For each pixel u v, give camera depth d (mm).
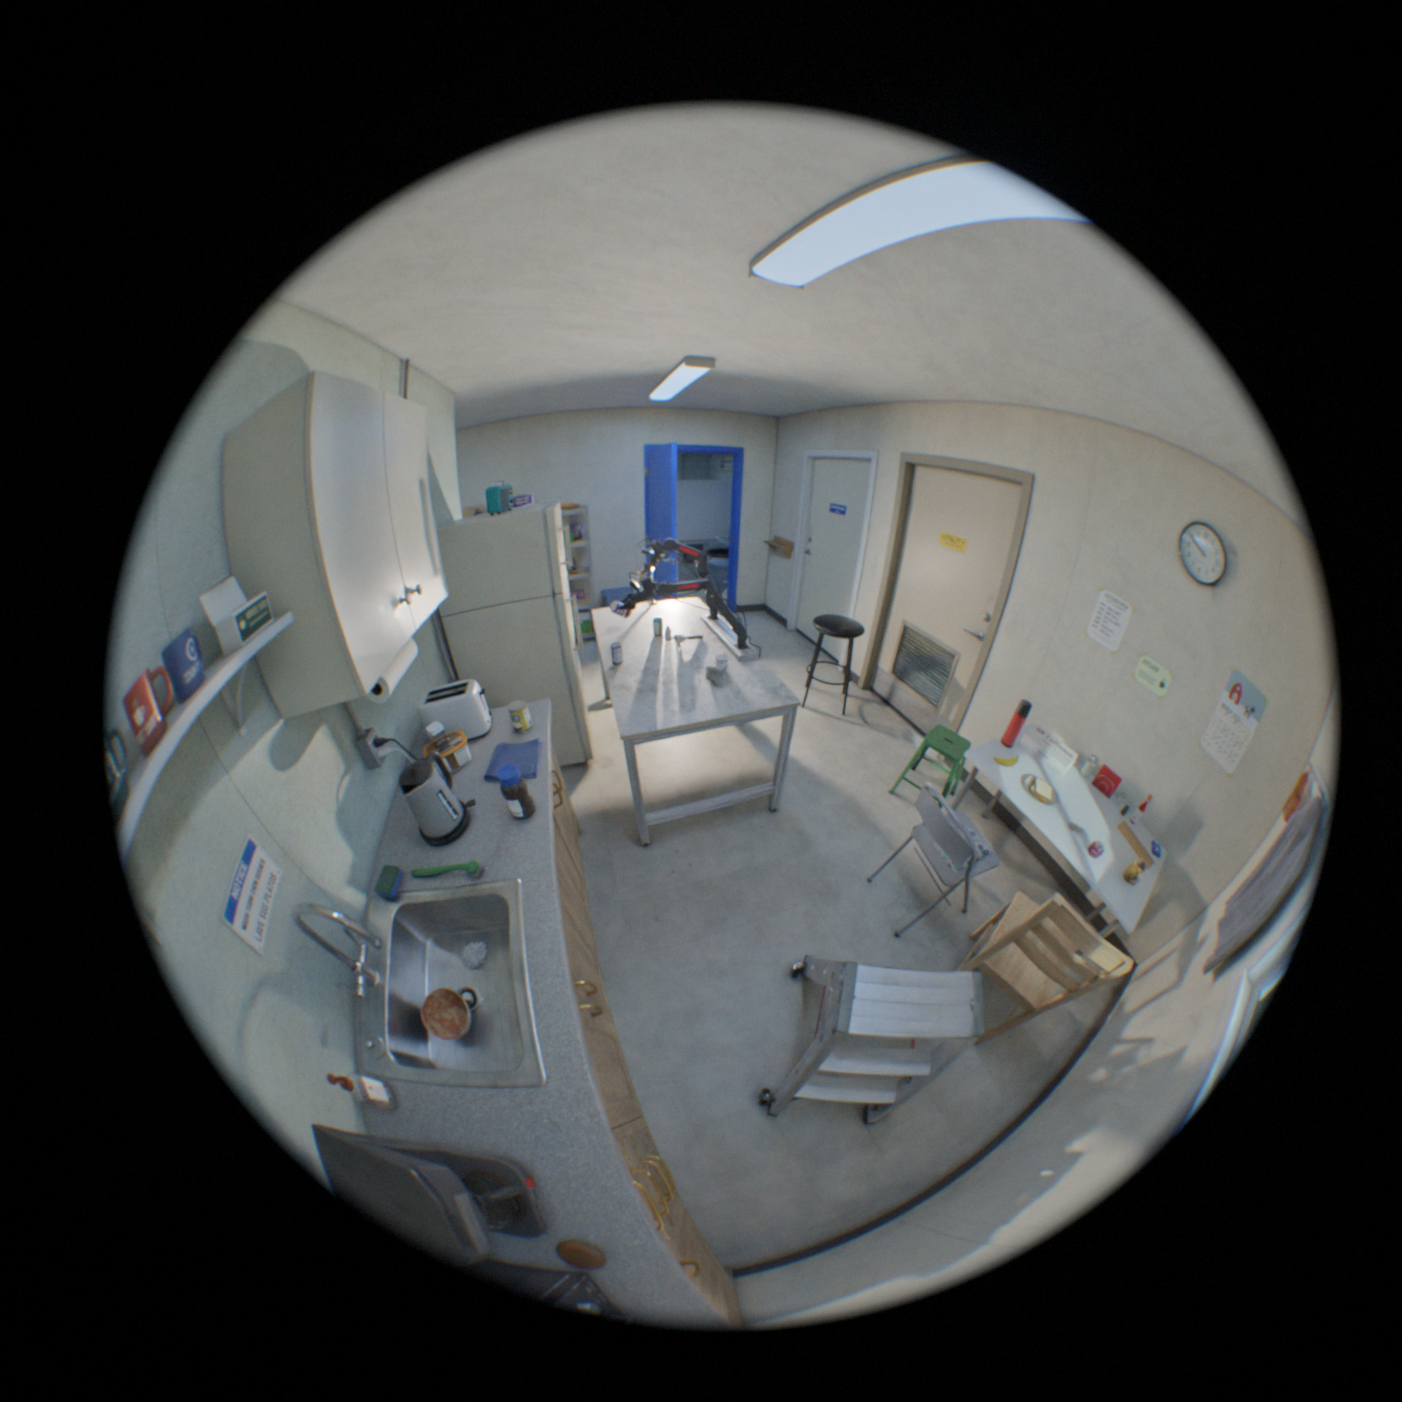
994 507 1802
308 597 419
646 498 3753
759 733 2878
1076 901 1508
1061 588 1491
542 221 251
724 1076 1054
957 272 383
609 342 1296
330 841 607
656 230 403
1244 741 496
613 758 2585
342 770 736
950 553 2264
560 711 2214
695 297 869
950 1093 855
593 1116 413
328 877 553
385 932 626
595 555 3937
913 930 1580
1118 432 772
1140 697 1134
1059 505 1328
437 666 1605
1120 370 359
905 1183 523
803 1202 535
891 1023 689
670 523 3059
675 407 3238
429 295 387
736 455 3807
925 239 286
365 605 581
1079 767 1491
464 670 1834
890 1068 717
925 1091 896
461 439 2615
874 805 2296
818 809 2271
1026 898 1208
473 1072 424
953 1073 934
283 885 376
